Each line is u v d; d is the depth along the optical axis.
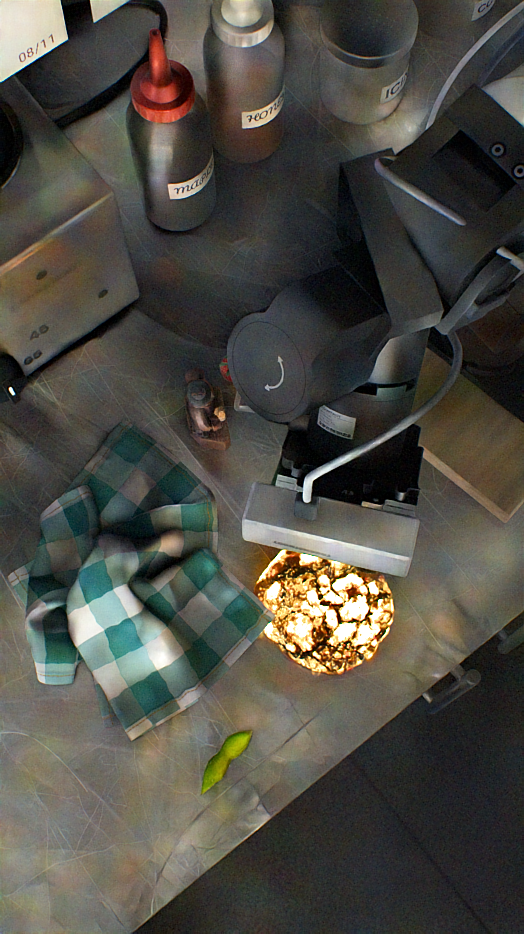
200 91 0.933
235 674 0.787
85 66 0.942
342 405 0.624
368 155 0.556
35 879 0.747
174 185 0.825
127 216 0.898
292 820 1.616
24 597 0.803
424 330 0.606
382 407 0.621
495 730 1.652
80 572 0.772
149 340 0.865
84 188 0.726
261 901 1.583
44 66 0.942
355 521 0.588
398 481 0.637
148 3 0.955
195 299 0.875
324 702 0.781
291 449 0.651
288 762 0.769
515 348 0.791
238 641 0.789
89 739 0.775
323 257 0.886
